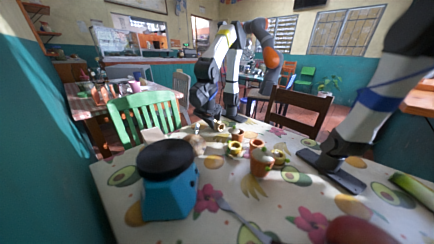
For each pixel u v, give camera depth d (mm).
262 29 1424
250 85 4600
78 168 368
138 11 3311
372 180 428
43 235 117
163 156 305
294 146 571
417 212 343
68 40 2680
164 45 10303
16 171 123
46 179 169
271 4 3802
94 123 861
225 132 649
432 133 943
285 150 545
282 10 3681
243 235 286
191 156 310
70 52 2748
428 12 204
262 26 1439
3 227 86
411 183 383
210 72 470
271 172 441
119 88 1003
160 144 343
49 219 136
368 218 326
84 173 414
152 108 949
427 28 207
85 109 822
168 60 2820
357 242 209
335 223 248
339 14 3985
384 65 274
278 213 328
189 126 687
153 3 3471
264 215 323
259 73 2229
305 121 2577
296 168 461
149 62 2578
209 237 281
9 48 288
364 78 3092
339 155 413
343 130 362
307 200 361
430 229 310
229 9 4653
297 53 3780
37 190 140
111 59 2165
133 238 274
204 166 453
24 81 277
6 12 456
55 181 191
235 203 346
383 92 279
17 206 105
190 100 495
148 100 913
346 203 357
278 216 322
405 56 238
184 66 3143
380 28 2719
